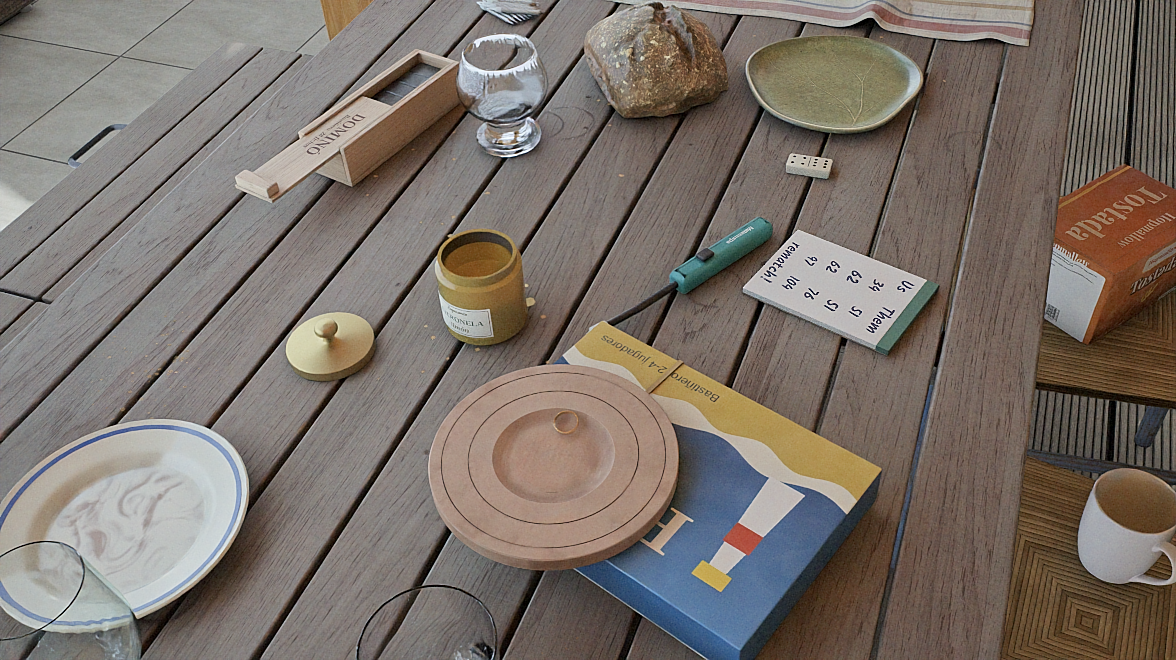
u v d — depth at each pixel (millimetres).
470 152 1225
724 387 885
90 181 1744
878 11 1378
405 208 1156
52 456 901
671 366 906
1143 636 1087
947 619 775
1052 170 1145
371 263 1093
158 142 1815
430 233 1123
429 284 1066
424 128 1257
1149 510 1120
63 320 1053
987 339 972
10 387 991
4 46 3014
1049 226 1080
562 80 1336
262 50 2021
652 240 1097
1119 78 2620
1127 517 1143
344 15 2083
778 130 1225
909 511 844
